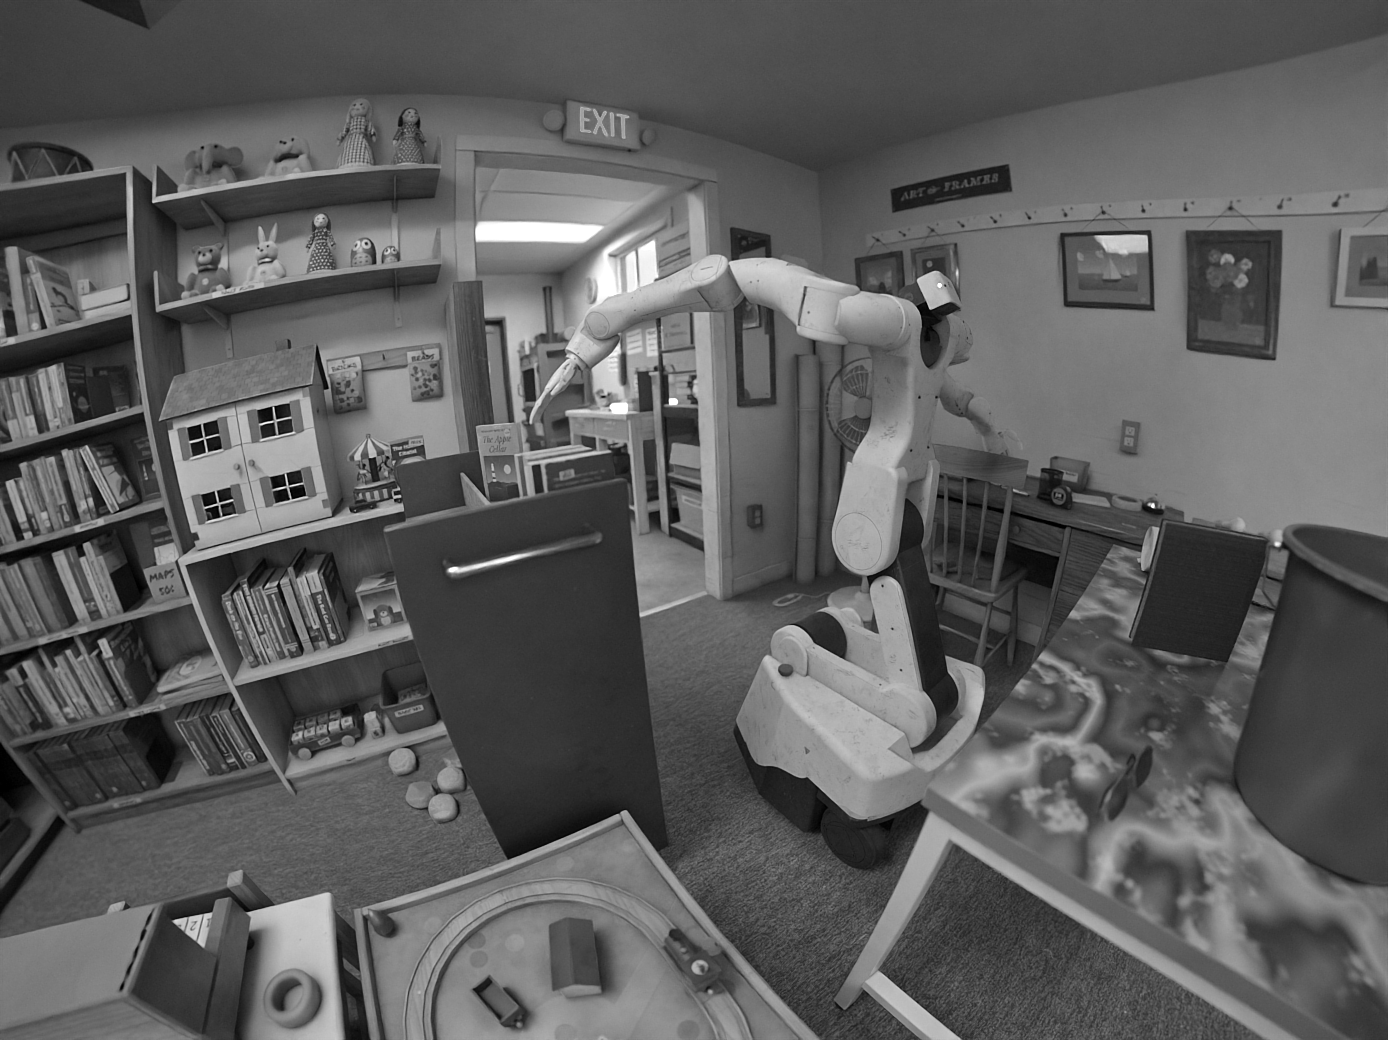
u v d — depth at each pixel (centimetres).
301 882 78.8
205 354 93.3
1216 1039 28.6
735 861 100.2
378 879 86.6
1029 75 90.1
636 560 299.4
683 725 152.2
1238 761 25.6
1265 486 83.4
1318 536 23.6
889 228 186.0
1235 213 68.1
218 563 100.7
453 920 49.3
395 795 115.8
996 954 63.3
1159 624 49.6
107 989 12.5
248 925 32.1
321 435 107.0
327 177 85.5
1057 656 54.9
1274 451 78.9
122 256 65.4
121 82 42.2
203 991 20.0
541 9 78.0
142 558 85.9
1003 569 147.6
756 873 96.3
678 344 279.5
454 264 133.7
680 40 99.9
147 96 50.2
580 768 74.3
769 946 77.1
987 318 161.9
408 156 99.5
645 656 194.4
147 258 62.4
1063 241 121.9
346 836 97.3
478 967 43.4
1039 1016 47.3
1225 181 67.0
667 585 261.4
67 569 62.1
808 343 232.5
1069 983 51.0
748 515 235.5
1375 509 53.2
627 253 413.1
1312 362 62.6
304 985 28.3
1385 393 46.7
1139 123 80.9
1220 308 82.8
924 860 41.2
